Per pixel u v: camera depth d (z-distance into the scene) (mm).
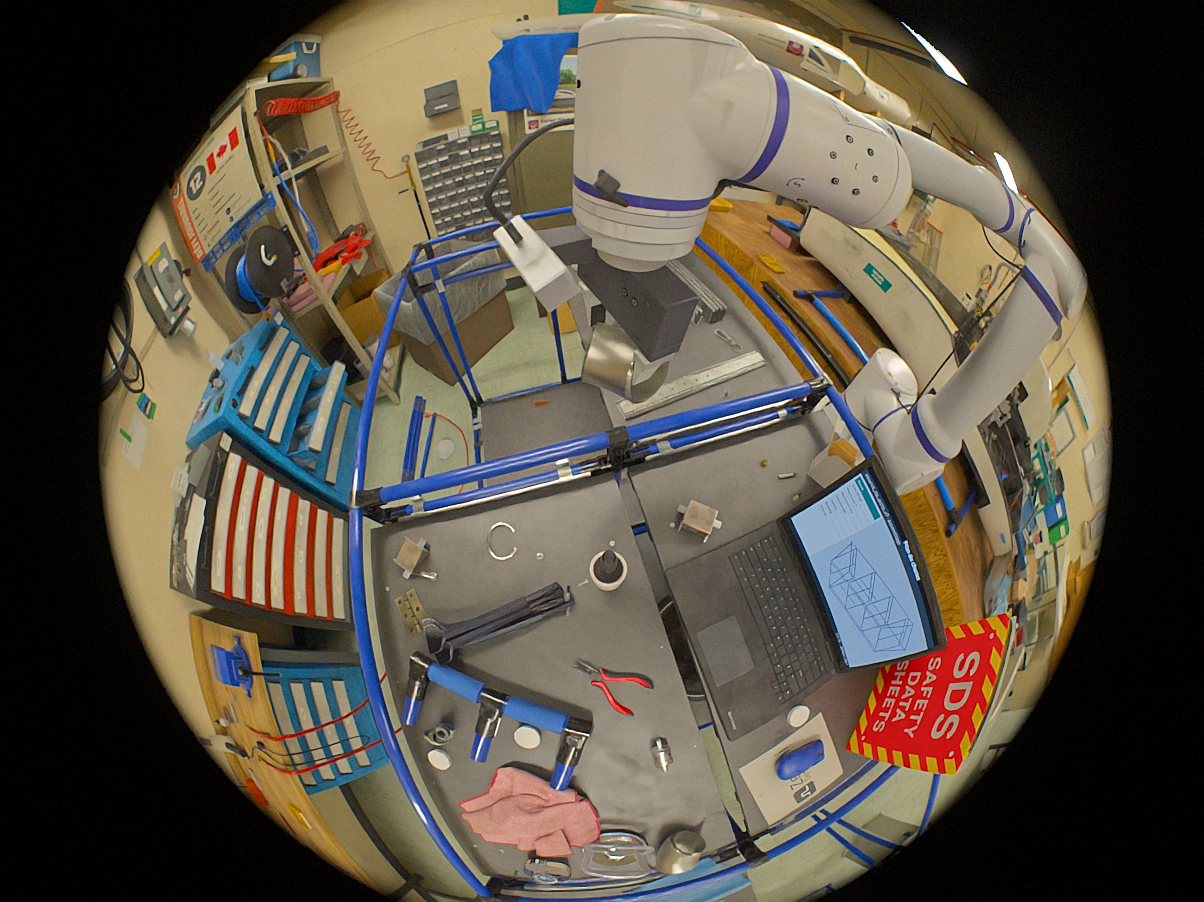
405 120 940
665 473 570
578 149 139
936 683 175
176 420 398
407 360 1979
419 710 324
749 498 542
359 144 876
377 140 962
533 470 1385
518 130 1018
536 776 280
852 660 320
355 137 818
